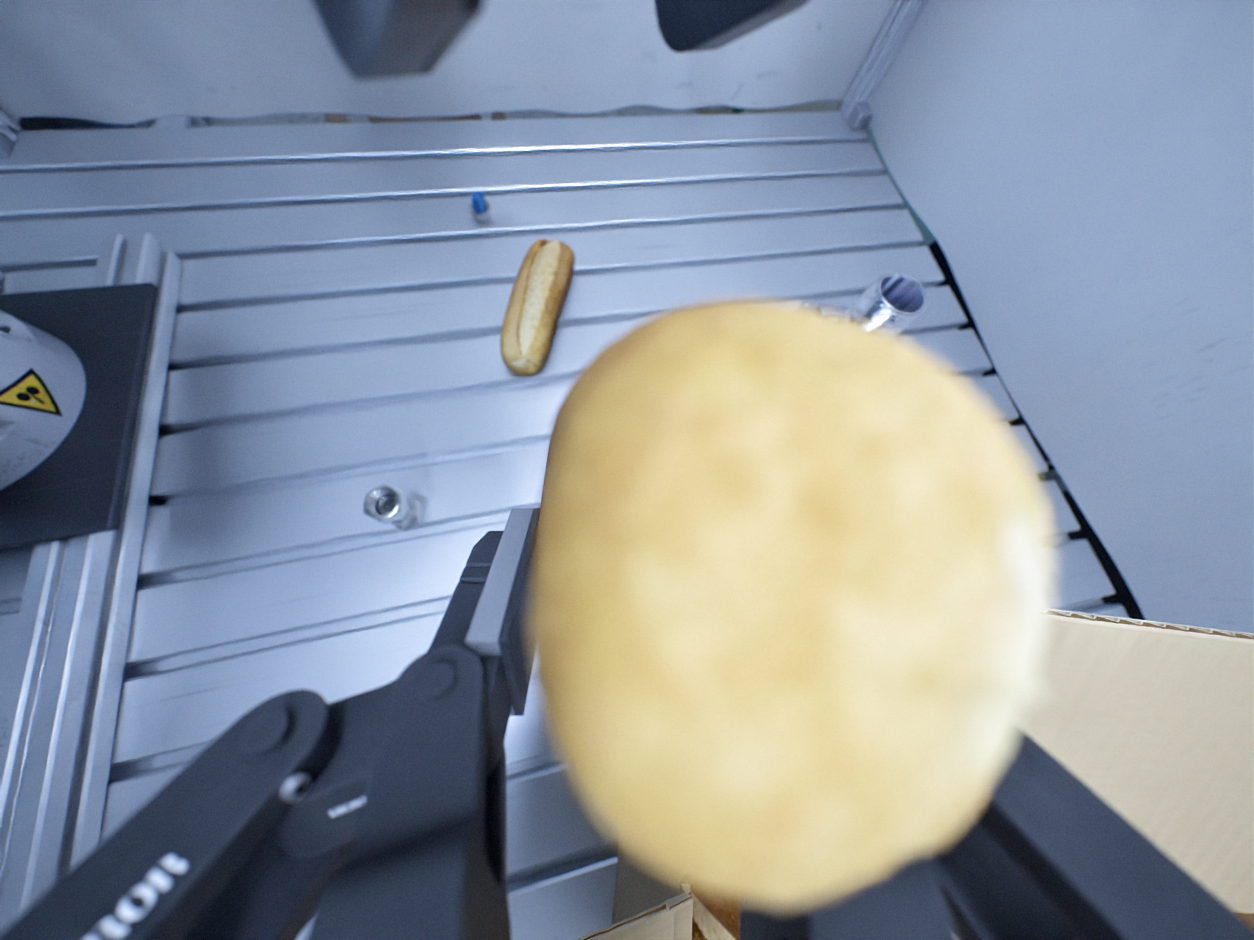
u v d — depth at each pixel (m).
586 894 0.232
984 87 0.363
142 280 0.294
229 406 0.300
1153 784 0.117
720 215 0.417
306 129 0.393
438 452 0.307
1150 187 0.280
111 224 0.337
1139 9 0.276
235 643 0.263
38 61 0.327
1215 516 0.279
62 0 0.304
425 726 0.050
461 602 0.073
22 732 0.207
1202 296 0.262
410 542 0.283
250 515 0.277
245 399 0.303
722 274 0.391
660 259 0.388
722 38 0.052
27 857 0.191
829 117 0.487
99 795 0.220
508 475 0.305
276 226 0.354
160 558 0.263
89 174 0.350
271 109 0.391
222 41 0.341
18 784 0.203
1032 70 0.332
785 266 0.403
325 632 0.270
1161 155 0.274
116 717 0.234
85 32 0.321
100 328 0.271
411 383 0.321
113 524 0.236
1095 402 0.324
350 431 0.303
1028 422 0.372
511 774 0.256
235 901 0.050
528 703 0.260
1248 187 0.240
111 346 0.268
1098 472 0.333
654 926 0.108
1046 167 0.338
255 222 0.353
